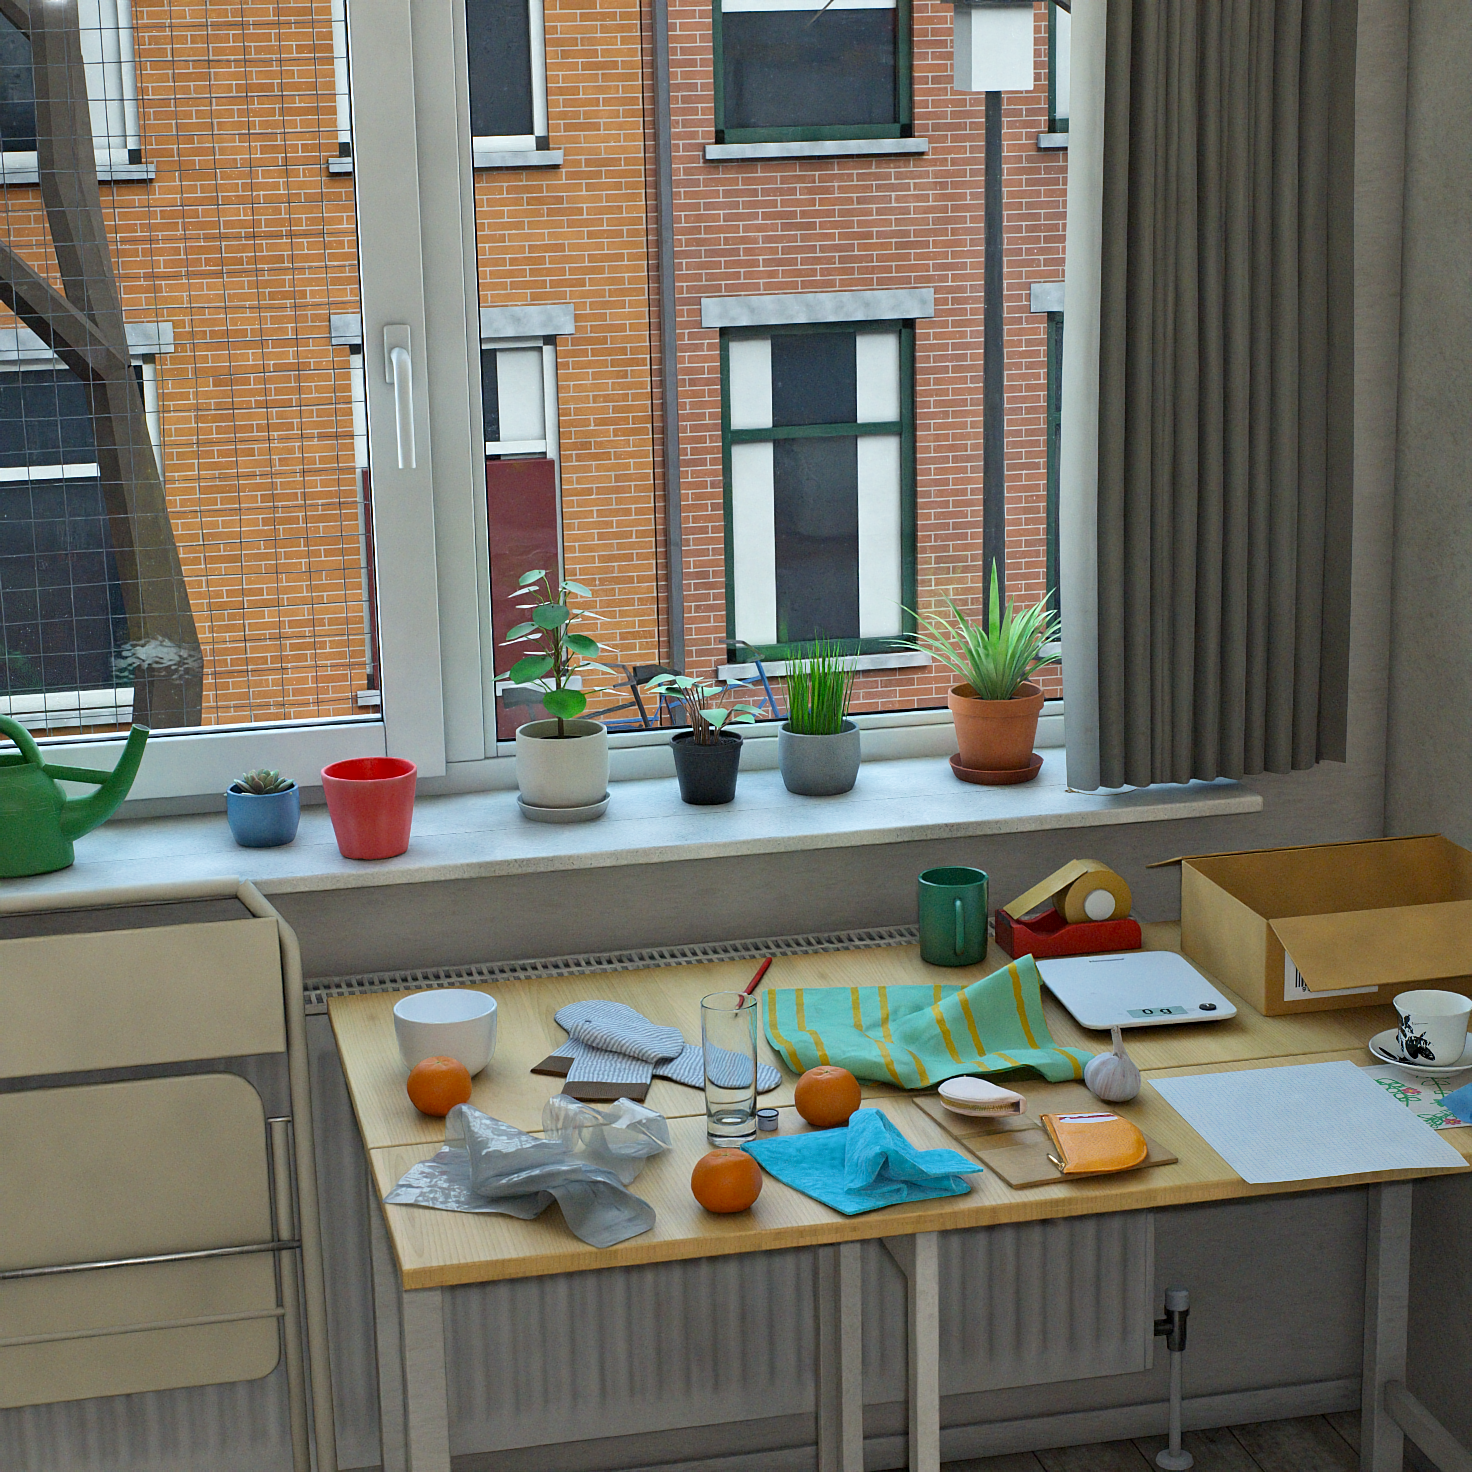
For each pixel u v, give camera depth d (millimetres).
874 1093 2987
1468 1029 3129
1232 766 3555
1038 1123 2889
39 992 3232
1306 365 3476
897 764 3725
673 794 3610
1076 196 3374
